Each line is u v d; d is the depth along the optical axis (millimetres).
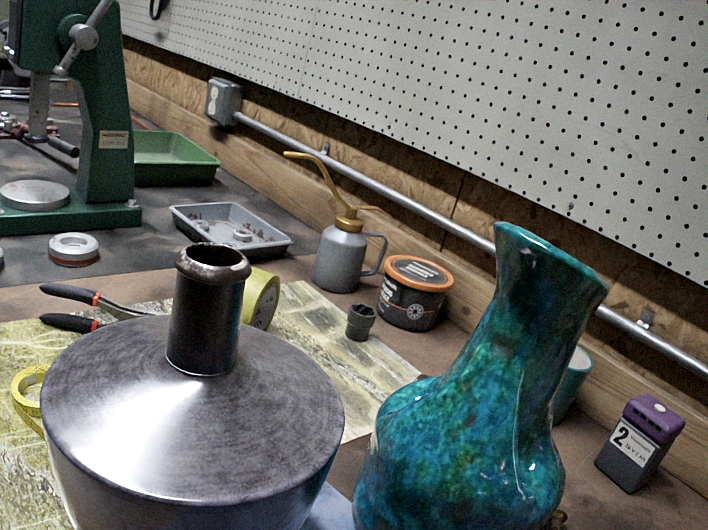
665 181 625
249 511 276
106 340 353
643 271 689
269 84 1191
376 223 1015
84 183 900
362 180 1029
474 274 883
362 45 969
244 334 401
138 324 383
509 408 384
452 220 914
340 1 994
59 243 773
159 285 791
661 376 686
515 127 770
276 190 1233
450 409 396
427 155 933
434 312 850
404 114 920
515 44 747
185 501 259
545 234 791
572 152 711
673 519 587
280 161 1232
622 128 655
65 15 730
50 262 770
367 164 1042
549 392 399
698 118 584
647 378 701
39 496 423
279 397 335
